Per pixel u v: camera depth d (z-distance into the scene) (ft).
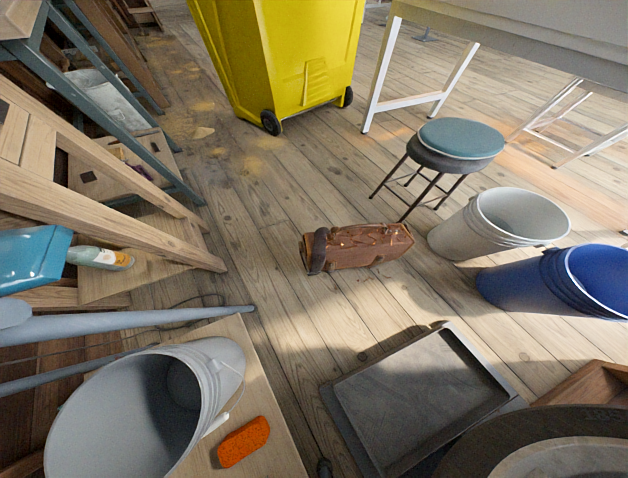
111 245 2.291
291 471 1.419
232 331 1.894
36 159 1.076
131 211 3.529
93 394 1.155
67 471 0.949
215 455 1.458
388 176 3.031
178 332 2.510
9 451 1.506
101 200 2.842
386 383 2.140
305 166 4.200
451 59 7.465
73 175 3.082
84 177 3.047
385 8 11.620
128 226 1.455
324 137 4.763
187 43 8.185
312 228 3.365
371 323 2.584
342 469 1.898
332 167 4.189
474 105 5.637
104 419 1.191
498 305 2.638
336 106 5.548
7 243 0.556
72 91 1.671
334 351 2.413
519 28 1.896
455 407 2.039
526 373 2.311
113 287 2.186
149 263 2.340
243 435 1.437
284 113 4.363
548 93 6.061
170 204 2.413
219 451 1.393
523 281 2.174
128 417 1.299
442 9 2.310
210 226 3.369
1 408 1.582
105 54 5.205
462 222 2.412
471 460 1.083
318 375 2.286
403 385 2.132
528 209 2.432
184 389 1.650
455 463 1.097
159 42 8.209
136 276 2.255
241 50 3.384
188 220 2.675
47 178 1.070
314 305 2.698
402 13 2.717
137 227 1.547
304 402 2.158
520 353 2.417
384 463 1.826
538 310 2.206
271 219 3.459
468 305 2.713
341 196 3.756
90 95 3.469
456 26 2.304
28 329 0.569
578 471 0.931
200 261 2.257
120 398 1.308
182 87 6.088
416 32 9.212
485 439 1.158
